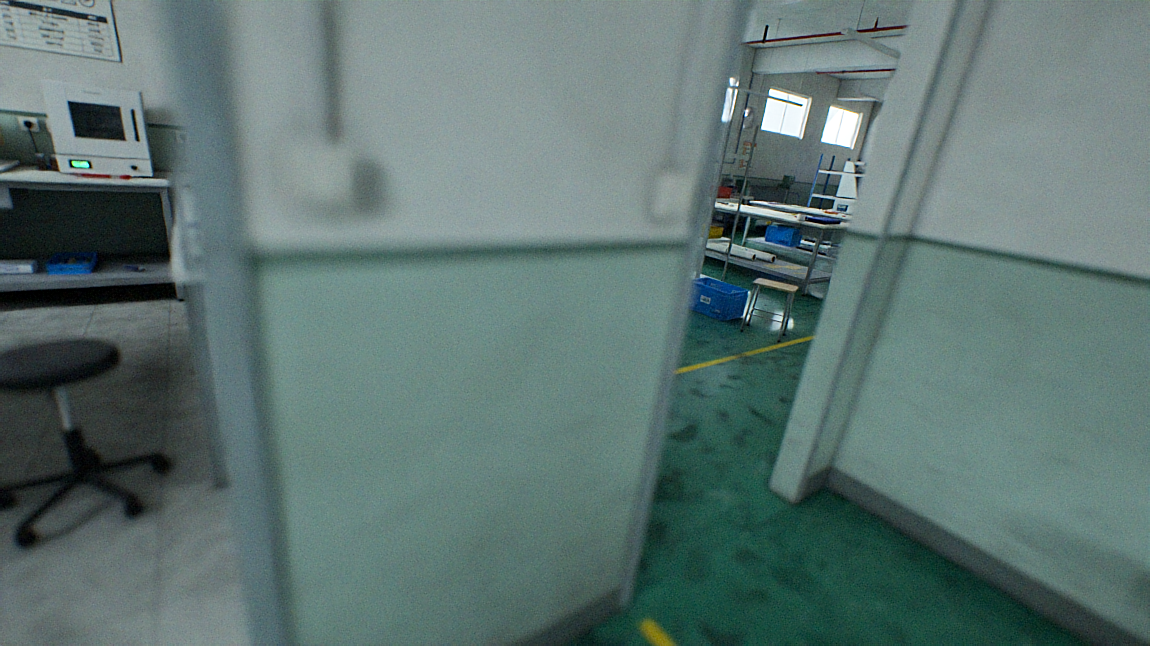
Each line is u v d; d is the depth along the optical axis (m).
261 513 0.780
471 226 0.834
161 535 1.654
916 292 1.953
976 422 1.845
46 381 1.482
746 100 10.868
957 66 1.698
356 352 0.790
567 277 0.994
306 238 0.692
